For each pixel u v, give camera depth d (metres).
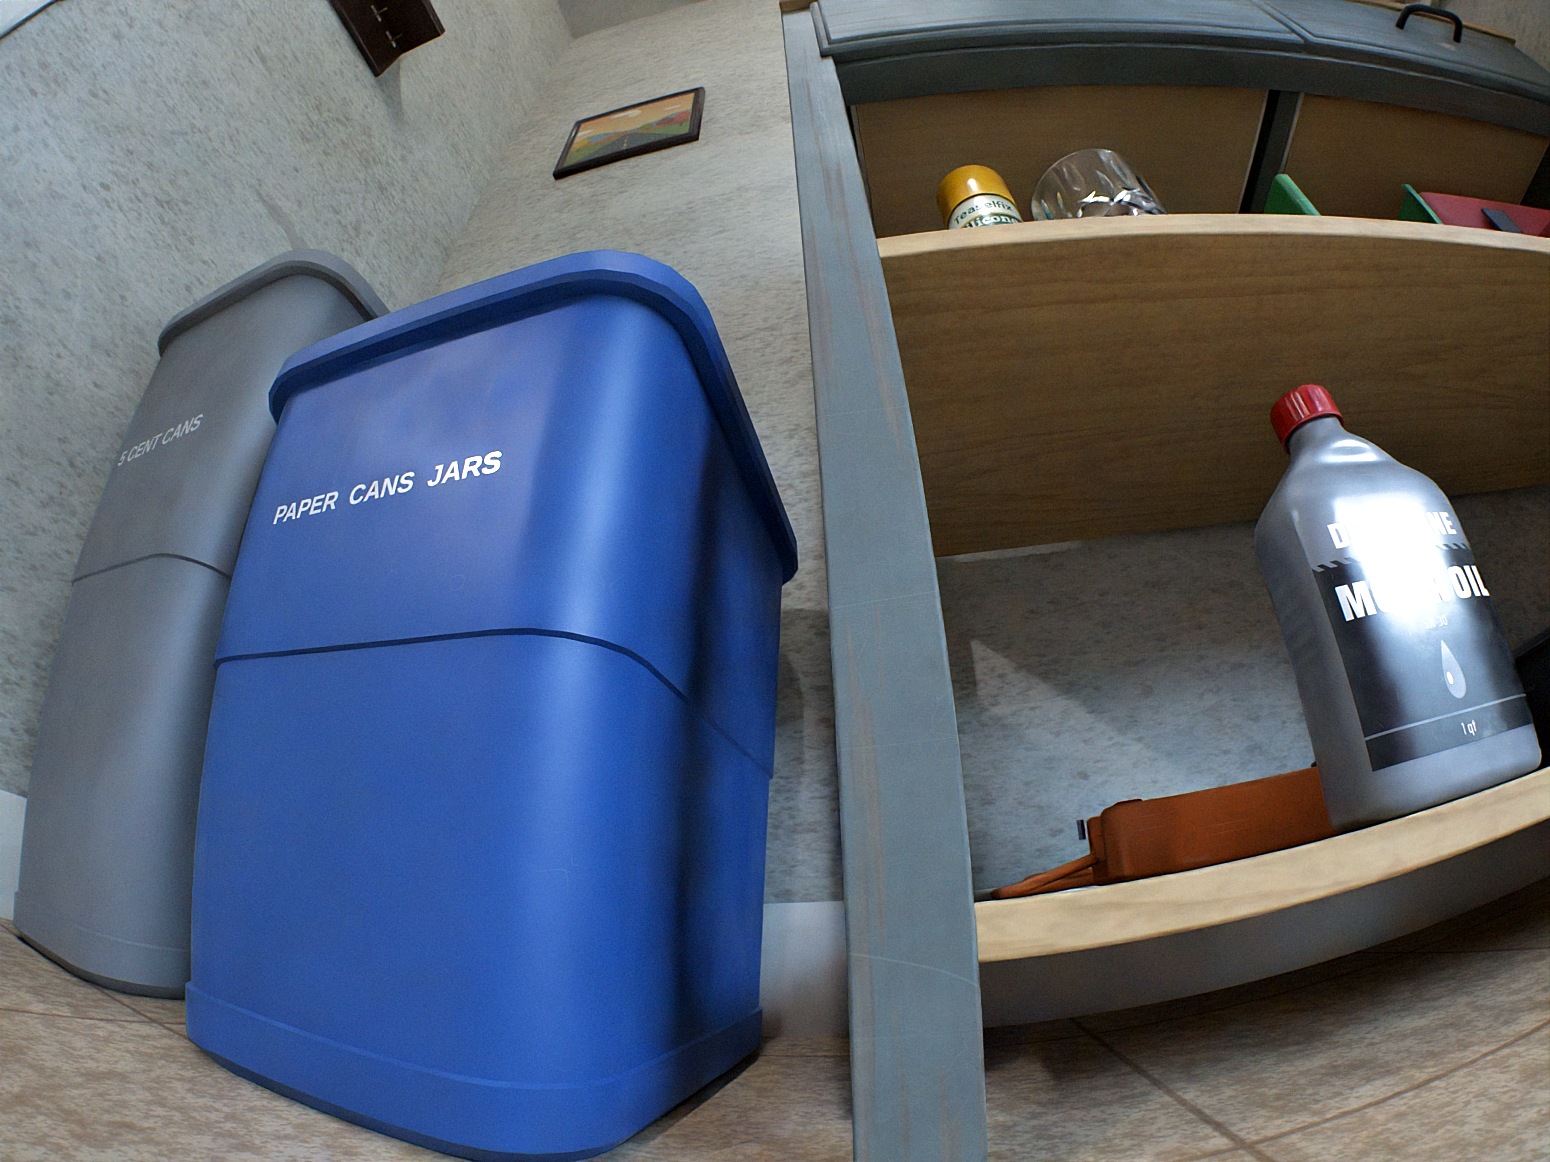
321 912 0.216
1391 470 0.261
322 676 0.261
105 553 0.378
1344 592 0.240
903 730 0.220
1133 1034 0.334
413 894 0.213
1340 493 0.259
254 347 0.431
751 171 1.039
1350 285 0.317
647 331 0.324
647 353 0.320
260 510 0.316
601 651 0.260
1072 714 0.548
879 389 0.288
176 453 0.398
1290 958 0.399
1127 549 0.605
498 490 0.277
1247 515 0.557
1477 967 0.219
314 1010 0.199
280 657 0.272
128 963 0.259
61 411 0.429
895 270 0.340
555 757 0.235
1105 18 0.430
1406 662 0.217
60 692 0.335
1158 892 0.179
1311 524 0.258
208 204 0.592
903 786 0.211
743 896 0.393
